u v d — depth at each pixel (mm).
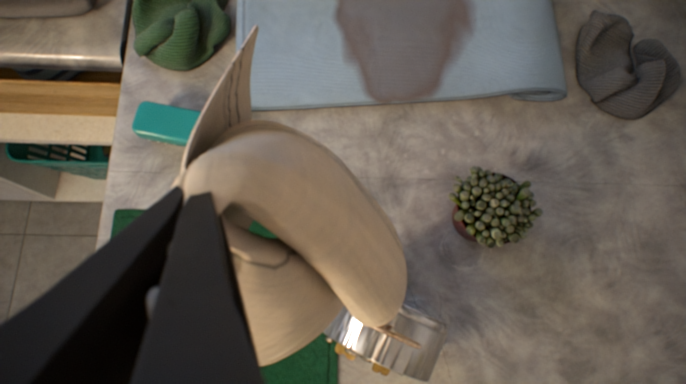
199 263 71
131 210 442
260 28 485
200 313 61
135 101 474
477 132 476
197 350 55
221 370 53
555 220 454
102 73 849
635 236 453
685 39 513
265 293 130
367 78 471
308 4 491
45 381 56
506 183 392
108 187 450
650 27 516
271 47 480
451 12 484
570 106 487
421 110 481
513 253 444
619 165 472
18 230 1327
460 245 445
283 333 173
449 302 430
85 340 63
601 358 422
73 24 495
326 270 140
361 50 474
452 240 446
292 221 113
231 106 157
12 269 1298
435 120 479
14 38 488
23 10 478
